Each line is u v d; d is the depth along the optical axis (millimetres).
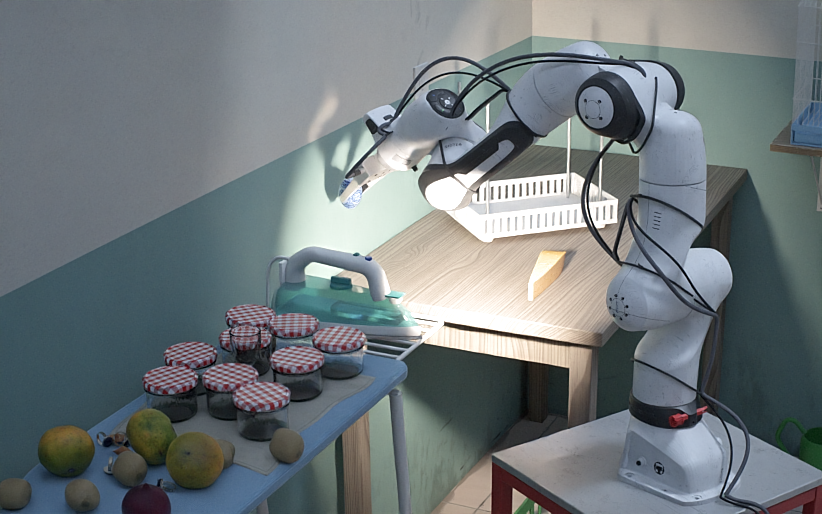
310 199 2785
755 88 3541
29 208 2022
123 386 2297
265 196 2627
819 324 3663
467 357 3655
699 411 2382
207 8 2365
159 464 2019
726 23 3520
